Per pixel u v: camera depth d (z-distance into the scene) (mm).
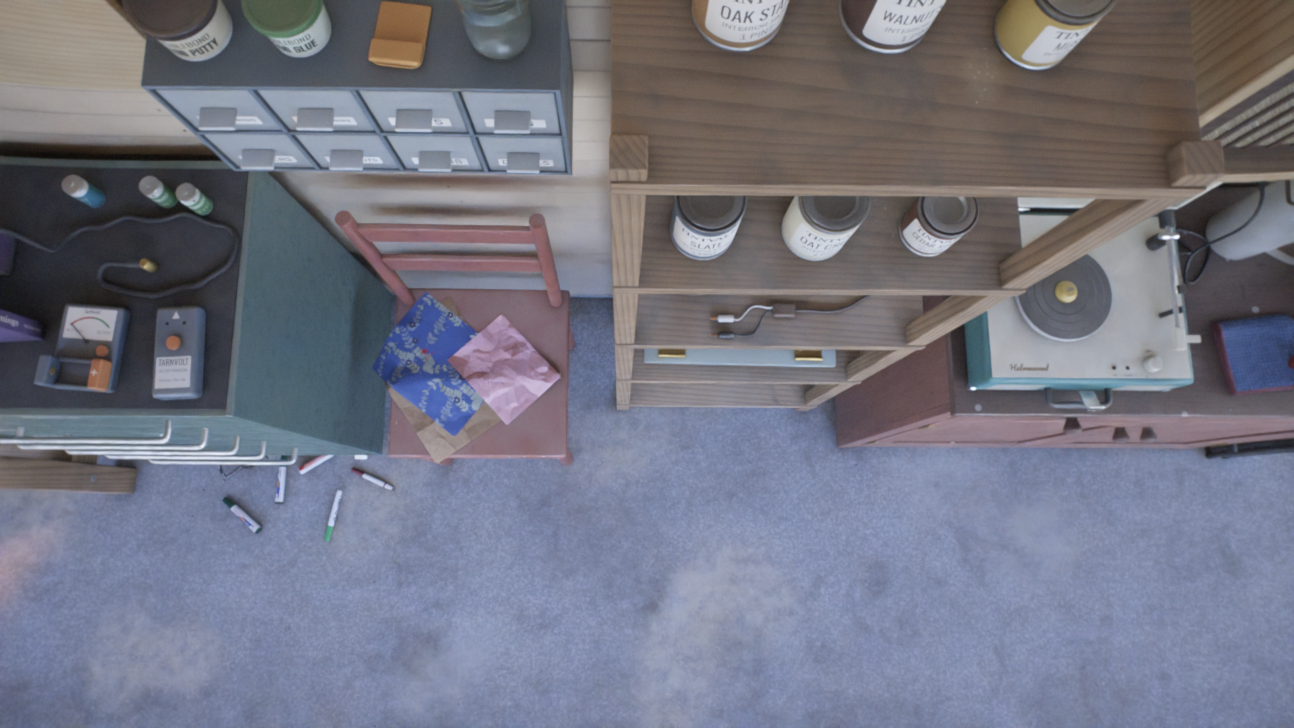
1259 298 1438
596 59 1087
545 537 2127
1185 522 2160
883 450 2182
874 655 2087
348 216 1356
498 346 1752
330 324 1668
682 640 2085
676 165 698
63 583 2088
